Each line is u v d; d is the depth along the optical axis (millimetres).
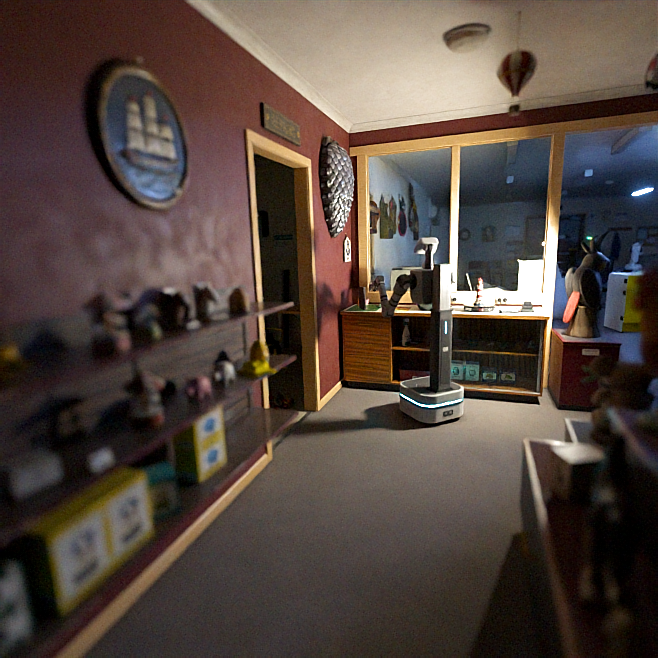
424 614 1627
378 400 3893
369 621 1605
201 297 1881
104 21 1520
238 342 2427
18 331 1264
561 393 3513
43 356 1290
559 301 7447
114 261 1598
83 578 1207
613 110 3495
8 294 1243
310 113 3326
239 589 1778
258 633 1571
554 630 1161
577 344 3403
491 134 3822
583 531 1393
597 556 1125
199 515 2151
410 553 1951
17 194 1257
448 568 1853
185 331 1618
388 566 1877
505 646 1488
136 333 1487
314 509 2304
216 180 2189
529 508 1758
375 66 2853
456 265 4187
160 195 1784
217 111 2176
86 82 1460
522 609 1635
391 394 4038
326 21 2264
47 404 1358
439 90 3341
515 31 2442
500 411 3546
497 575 1805
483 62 2848
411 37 2471
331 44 2523
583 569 1203
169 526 1506
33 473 1111
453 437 3101
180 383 1964
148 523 1444
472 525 2130
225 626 1605
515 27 2396
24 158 1272
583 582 1157
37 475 1118
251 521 2220
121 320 1334
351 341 4145
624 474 1208
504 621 1586
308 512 2279
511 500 2324
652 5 2216
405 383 3545
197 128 2030
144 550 1388
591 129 3568
